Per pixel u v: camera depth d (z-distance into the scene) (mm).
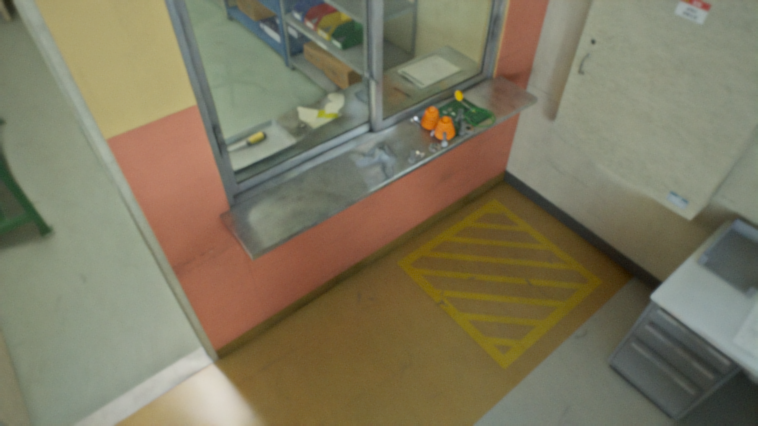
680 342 2146
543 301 2908
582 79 2494
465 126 2403
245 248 1898
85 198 3404
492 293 2942
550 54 2781
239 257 2245
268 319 2698
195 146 1745
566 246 3196
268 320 2704
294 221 1994
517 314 2848
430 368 2617
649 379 2405
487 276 3023
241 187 2081
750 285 2133
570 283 2998
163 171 1720
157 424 2393
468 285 2978
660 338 2181
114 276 2972
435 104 2554
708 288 2124
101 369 2574
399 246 3171
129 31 1381
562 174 3129
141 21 1386
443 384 2559
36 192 3435
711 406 2498
